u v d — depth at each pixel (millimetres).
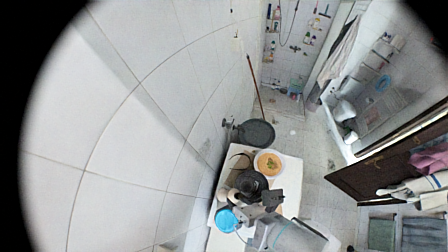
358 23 375
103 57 59
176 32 149
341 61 805
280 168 706
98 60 55
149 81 161
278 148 1753
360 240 1127
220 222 504
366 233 1073
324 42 1004
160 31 116
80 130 68
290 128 1887
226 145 927
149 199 248
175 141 322
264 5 608
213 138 629
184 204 451
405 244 462
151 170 245
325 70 1022
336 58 795
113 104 109
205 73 347
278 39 1238
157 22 98
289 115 1910
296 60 1515
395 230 640
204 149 552
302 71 1686
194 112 379
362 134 1477
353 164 992
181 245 445
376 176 850
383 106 1022
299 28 971
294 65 1624
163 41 137
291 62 1585
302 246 197
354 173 1078
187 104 323
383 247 694
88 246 76
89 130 82
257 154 723
